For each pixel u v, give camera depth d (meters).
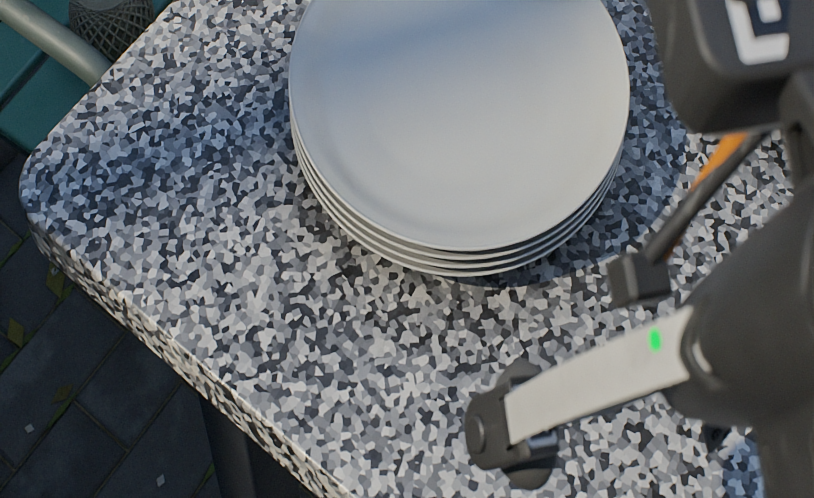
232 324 0.604
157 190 0.647
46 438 1.411
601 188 0.616
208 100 0.679
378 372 0.591
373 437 0.573
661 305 0.612
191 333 0.601
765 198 0.648
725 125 0.275
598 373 0.315
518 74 0.658
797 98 0.259
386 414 0.579
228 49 0.699
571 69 0.656
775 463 0.262
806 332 0.232
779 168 0.658
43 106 1.077
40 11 0.845
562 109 0.643
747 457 0.570
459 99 0.648
